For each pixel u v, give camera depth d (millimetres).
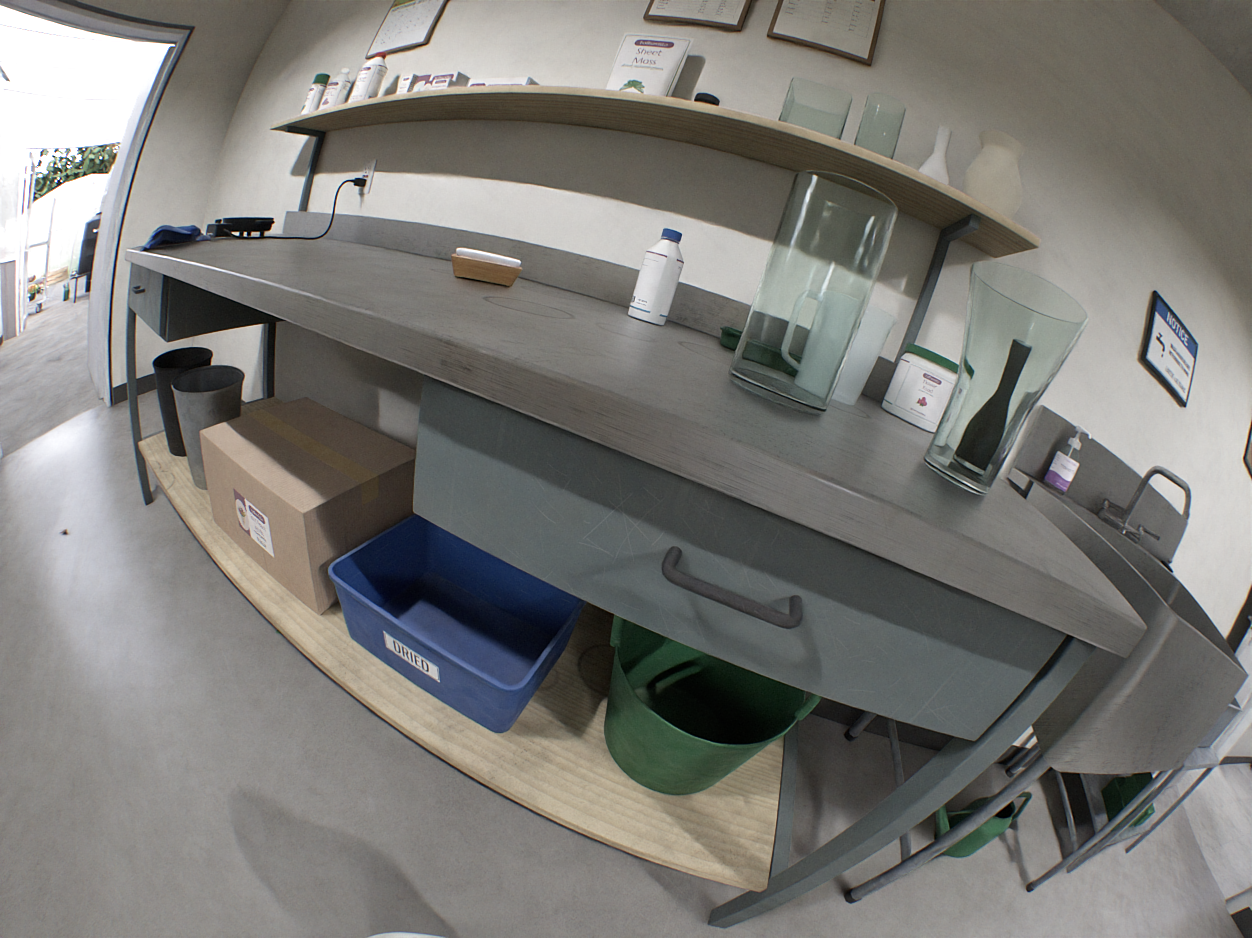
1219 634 333
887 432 495
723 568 316
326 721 732
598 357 352
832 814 874
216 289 365
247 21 636
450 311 373
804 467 249
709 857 548
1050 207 610
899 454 391
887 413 707
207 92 805
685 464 267
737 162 805
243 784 493
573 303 722
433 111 844
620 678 606
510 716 638
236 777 494
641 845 548
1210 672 222
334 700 786
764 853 566
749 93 740
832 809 888
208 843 308
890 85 640
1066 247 628
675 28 714
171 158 877
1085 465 745
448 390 336
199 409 740
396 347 302
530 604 901
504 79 790
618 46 762
